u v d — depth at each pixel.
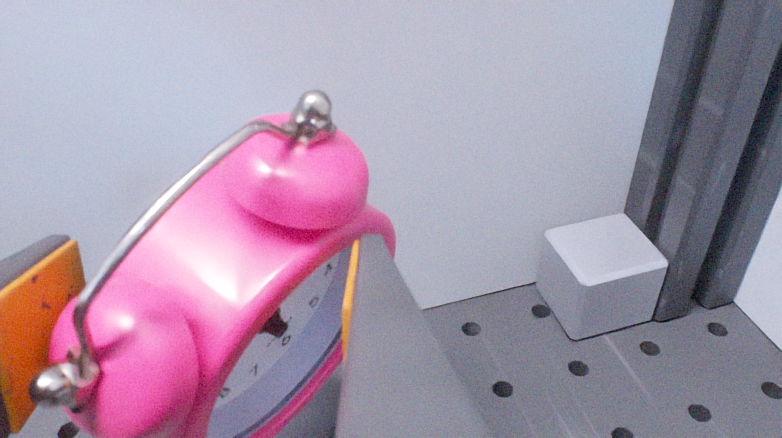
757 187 0.189
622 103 0.195
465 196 0.200
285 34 0.153
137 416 0.090
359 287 0.088
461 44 0.168
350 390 0.064
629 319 0.213
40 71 0.143
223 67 0.154
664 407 0.193
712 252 0.211
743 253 0.207
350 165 0.104
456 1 0.161
